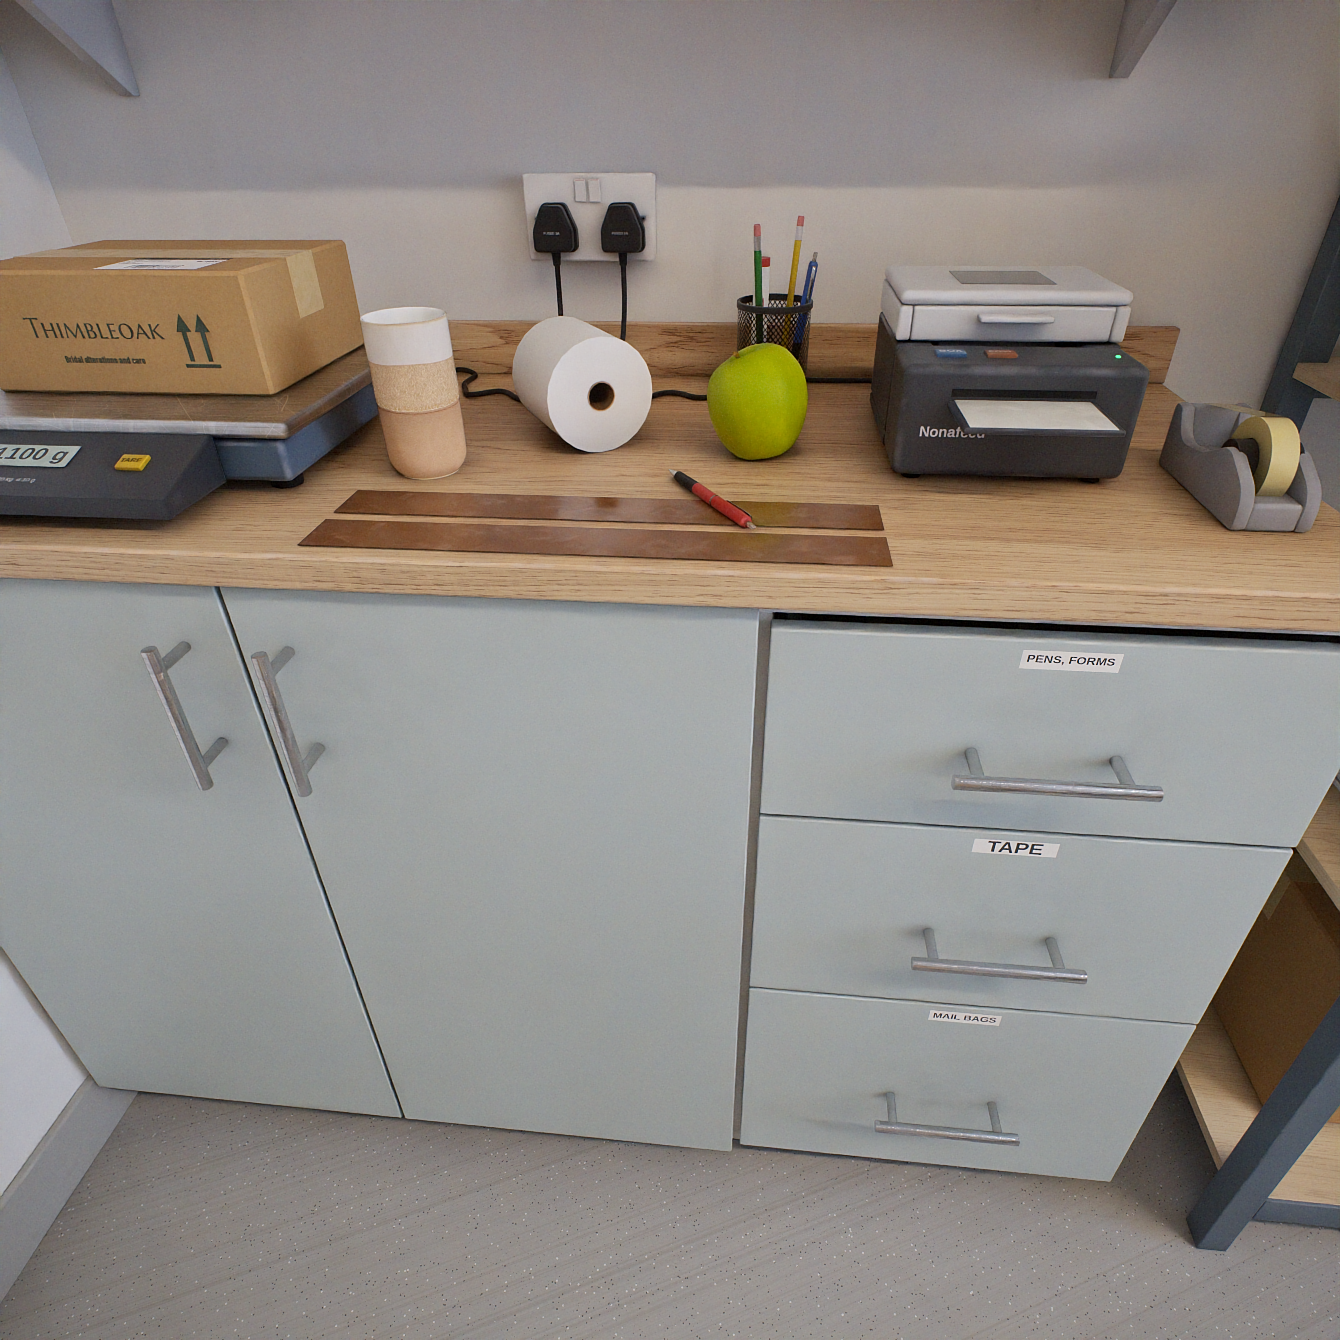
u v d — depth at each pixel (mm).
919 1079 922
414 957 897
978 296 710
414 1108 1072
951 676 634
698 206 953
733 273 987
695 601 608
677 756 705
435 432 720
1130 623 582
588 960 869
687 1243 1048
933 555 609
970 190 917
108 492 645
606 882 800
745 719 676
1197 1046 1118
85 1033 1056
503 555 619
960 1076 911
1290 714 621
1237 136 866
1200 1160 1122
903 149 903
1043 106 869
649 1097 1000
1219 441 727
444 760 736
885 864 748
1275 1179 934
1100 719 641
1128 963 786
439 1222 1071
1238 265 929
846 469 756
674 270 992
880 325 842
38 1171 1048
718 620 628
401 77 915
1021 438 696
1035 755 666
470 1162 1132
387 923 870
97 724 756
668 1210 1080
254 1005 981
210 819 811
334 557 621
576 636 650
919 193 923
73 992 1007
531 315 1038
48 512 654
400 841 799
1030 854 723
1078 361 676
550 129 927
